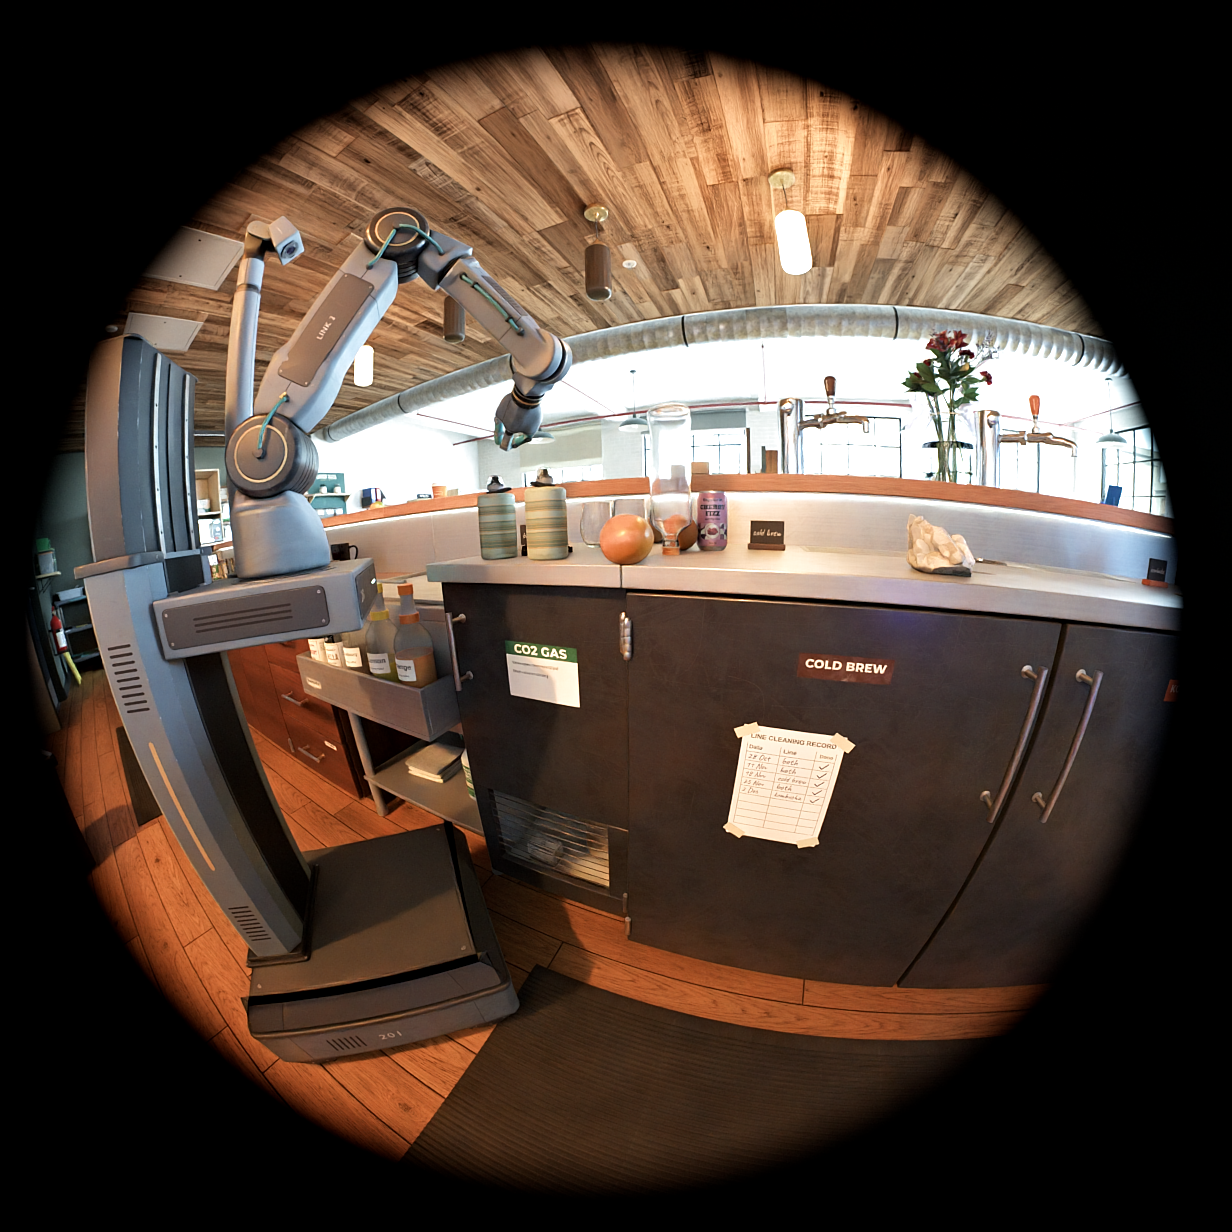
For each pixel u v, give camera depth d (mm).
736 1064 479
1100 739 314
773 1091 412
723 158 966
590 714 680
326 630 445
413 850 790
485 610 718
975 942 442
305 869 633
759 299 2108
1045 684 350
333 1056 409
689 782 602
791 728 516
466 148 878
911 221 1053
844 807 507
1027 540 695
